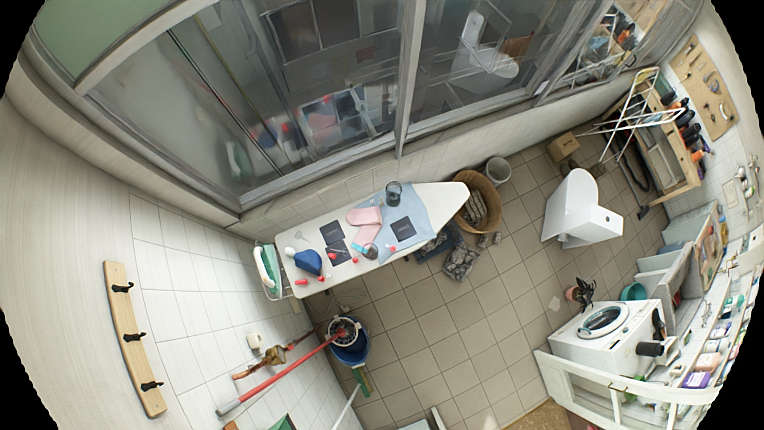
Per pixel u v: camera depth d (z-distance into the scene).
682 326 1.131
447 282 2.101
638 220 2.195
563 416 1.698
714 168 1.314
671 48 1.344
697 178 1.423
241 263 1.310
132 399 0.339
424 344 1.970
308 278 1.292
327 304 2.066
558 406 1.737
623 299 1.905
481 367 1.899
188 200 0.906
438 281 2.105
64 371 0.189
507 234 2.196
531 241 2.174
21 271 0.166
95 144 0.450
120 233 0.551
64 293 0.289
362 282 2.112
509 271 2.111
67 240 0.345
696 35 0.899
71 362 0.224
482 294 2.067
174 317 0.649
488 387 1.846
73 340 0.261
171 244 0.789
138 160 0.608
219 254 1.118
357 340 1.983
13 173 0.172
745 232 0.824
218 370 0.722
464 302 2.054
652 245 2.110
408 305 2.058
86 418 0.170
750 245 0.539
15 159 0.178
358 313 2.046
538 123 1.849
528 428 1.699
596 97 1.839
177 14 0.361
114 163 0.544
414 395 1.852
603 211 1.493
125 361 0.384
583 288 1.792
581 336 1.545
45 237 0.273
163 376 0.482
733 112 0.770
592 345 1.366
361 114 1.532
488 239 2.188
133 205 0.645
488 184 2.116
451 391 1.852
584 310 1.767
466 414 1.785
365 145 1.333
